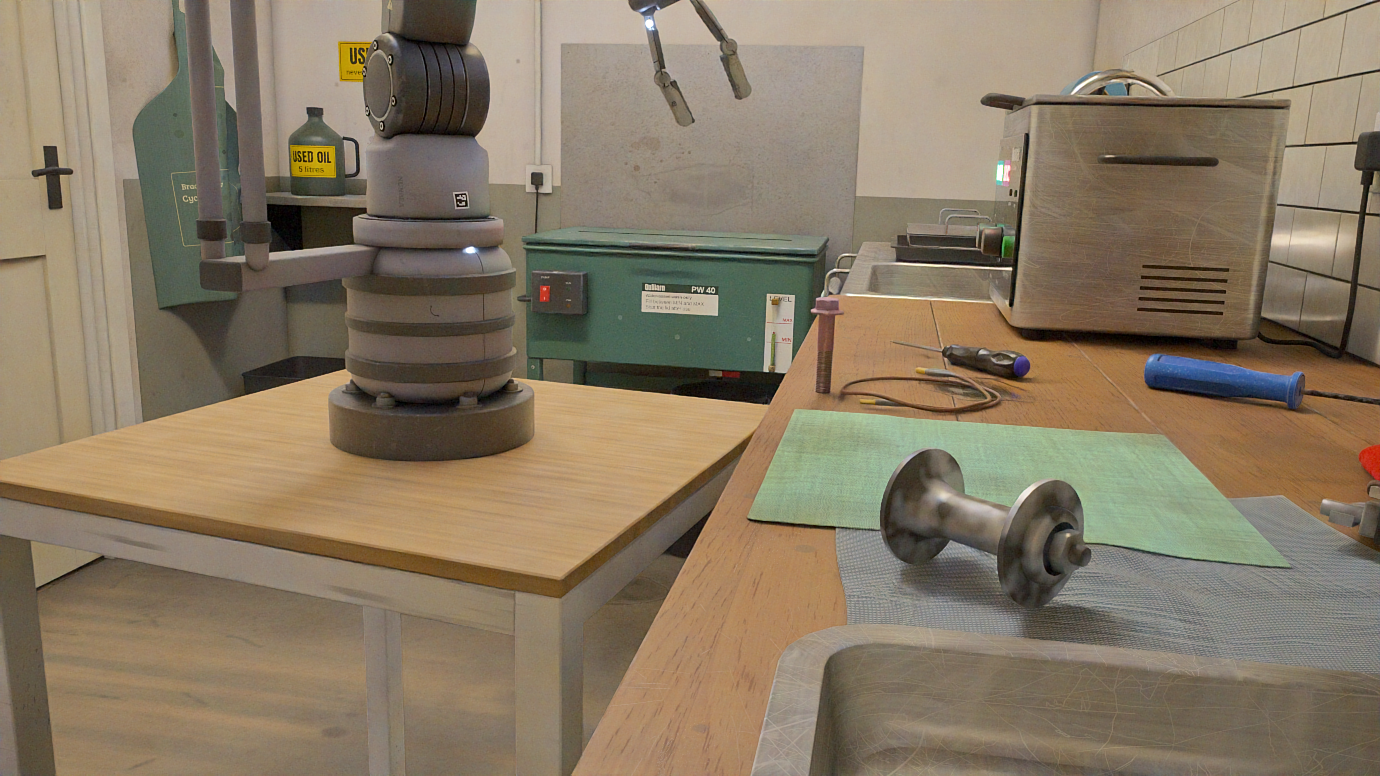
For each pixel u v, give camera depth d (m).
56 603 2.614
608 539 0.819
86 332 2.772
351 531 0.820
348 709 2.159
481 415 1.023
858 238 3.203
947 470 0.531
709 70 3.182
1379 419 0.886
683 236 2.972
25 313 2.604
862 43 3.090
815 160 3.178
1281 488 0.682
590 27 3.224
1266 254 1.182
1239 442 0.796
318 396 1.263
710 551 0.544
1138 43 2.425
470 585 0.773
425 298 0.999
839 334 1.245
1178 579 0.521
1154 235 1.194
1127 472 0.698
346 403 1.035
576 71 3.255
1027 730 0.359
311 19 3.380
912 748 0.358
